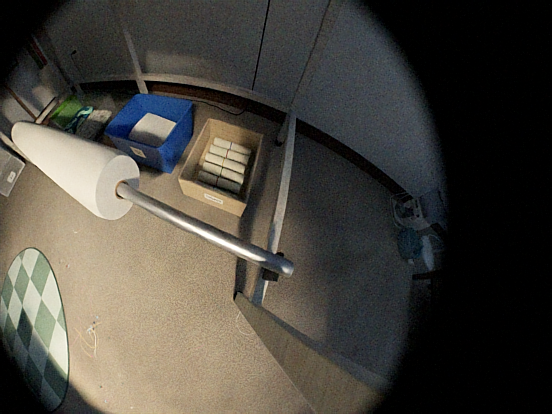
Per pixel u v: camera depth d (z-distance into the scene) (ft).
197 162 2.394
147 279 1.894
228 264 1.953
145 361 1.516
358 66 1.230
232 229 2.108
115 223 2.165
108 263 1.956
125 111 2.250
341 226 2.067
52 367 1.279
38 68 2.632
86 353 1.475
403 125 1.290
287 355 0.401
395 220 2.046
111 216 1.121
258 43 1.742
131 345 1.582
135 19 1.814
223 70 2.386
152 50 2.381
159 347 1.592
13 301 1.563
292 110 1.884
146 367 1.487
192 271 1.931
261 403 1.292
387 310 1.499
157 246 2.045
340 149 2.460
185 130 2.302
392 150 1.715
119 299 1.790
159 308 1.768
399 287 1.590
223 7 1.437
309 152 2.574
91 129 2.656
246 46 1.856
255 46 1.801
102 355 1.494
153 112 2.578
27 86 2.555
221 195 1.832
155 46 2.289
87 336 1.569
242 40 1.794
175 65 2.591
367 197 2.240
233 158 2.360
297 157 2.525
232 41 1.863
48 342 1.426
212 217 2.171
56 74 2.788
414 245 1.593
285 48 1.629
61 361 1.351
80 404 1.142
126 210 1.301
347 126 2.043
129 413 1.209
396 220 2.044
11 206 2.378
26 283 1.732
